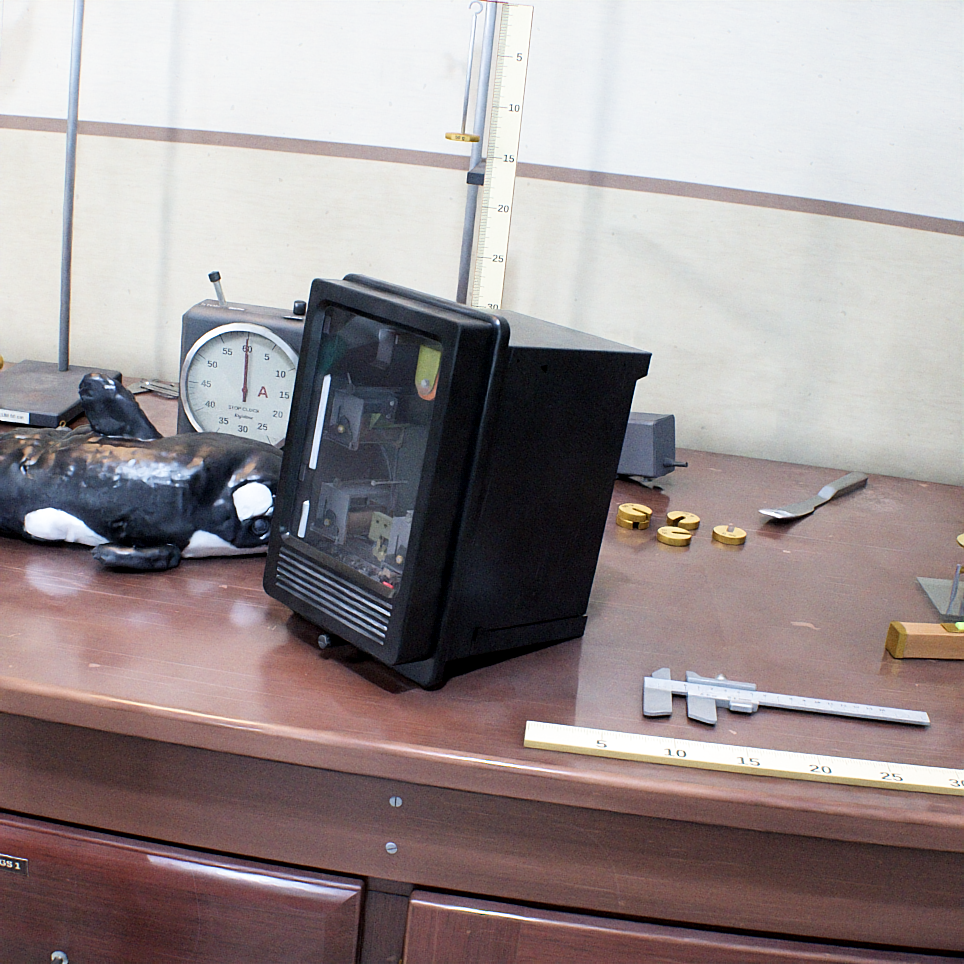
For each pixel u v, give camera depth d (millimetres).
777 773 906
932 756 951
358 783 935
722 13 1491
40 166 1640
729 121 1526
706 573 1253
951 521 1470
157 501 1136
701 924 945
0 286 1692
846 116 1507
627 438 1469
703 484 1507
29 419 1453
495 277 1379
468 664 1029
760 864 916
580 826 924
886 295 1561
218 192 1623
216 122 1599
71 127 1519
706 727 967
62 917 988
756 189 1545
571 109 1545
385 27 1543
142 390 1631
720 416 1628
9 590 1066
